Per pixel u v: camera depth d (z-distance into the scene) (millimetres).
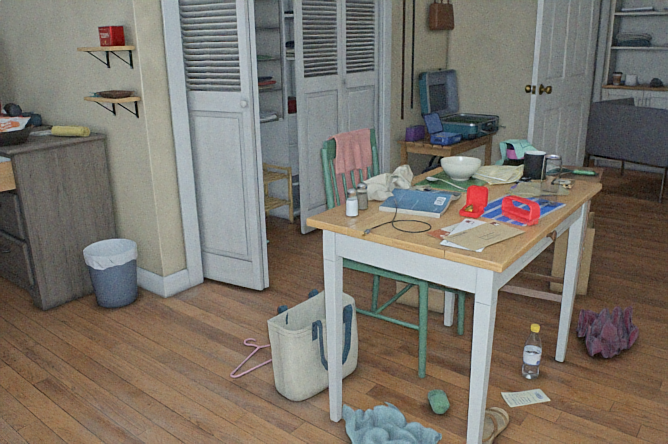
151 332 2537
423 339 2116
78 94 2952
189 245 2935
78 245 2838
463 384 2117
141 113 2627
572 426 1868
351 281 3037
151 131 2655
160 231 2797
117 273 2718
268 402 2034
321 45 3548
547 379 2132
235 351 2374
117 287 2743
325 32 3567
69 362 2302
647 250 3378
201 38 2654
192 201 2899
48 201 2675
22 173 2554
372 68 4027
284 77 3767
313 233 3791
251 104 2634
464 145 4296
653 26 5208
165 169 2756
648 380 2103
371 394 2070
